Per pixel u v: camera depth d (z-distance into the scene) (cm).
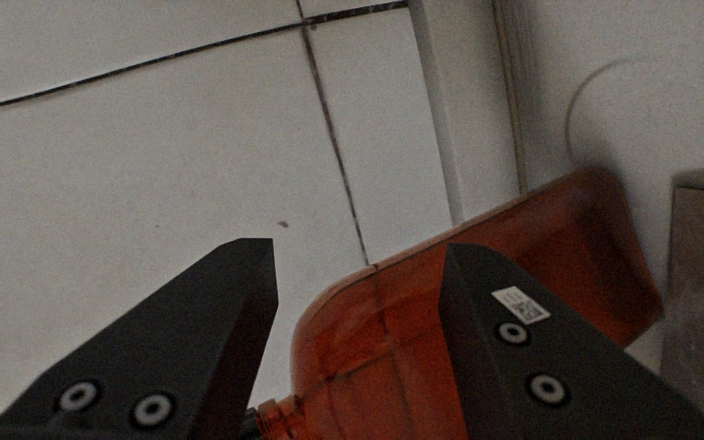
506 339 7.4
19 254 15.2
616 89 15.9
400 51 20.1
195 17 15.9
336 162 20.2
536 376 6.5
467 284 9.2
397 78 20.4
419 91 21.2
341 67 19.1
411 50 20.4
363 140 20.5
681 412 5.8
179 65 16.2
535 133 21.2
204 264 10.1
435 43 19.0
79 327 16.9
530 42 19.0
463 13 19.2
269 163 18.8
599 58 16.0
